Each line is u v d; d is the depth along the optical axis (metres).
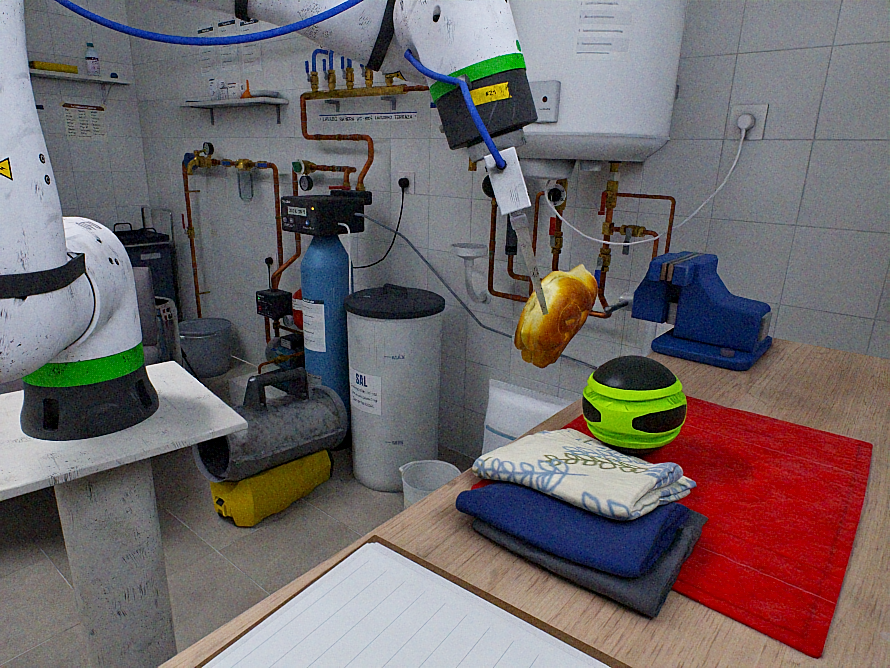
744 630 0.328
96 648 0.802
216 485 1.791
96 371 0.686
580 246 1.779
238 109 2.767
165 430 0.715
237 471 1.709
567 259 1.817
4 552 1.663
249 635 0.310
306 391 1.973
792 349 0.839
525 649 0.306
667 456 0.516
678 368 0.747
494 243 1.888
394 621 0.322
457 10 0.545
